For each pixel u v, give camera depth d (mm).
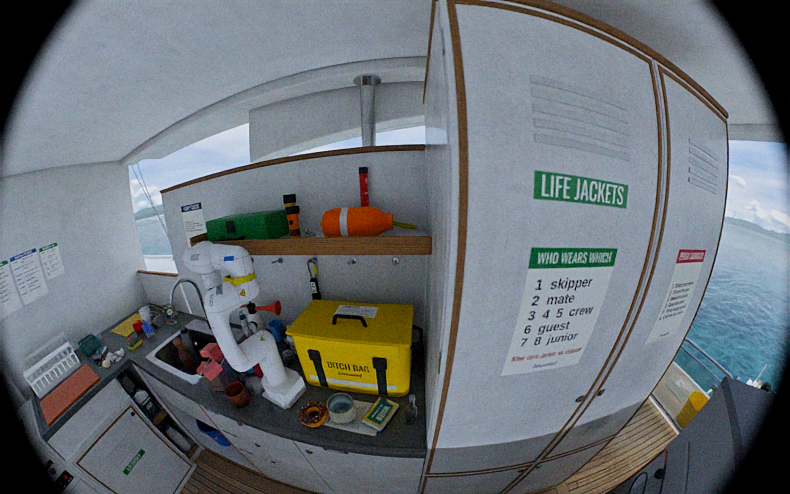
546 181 258
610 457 695
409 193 792
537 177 258
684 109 154
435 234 489
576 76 200
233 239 683
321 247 626
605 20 217
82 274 617
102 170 716
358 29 457
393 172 773
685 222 227
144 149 822
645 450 580
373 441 528
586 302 306
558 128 231
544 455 495
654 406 844
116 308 884
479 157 260
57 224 410
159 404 772
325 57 596
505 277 307
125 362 582
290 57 552
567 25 168
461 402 399
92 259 705
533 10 170
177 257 1002
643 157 216
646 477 141
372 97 757
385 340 628
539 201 268
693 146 173
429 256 688
